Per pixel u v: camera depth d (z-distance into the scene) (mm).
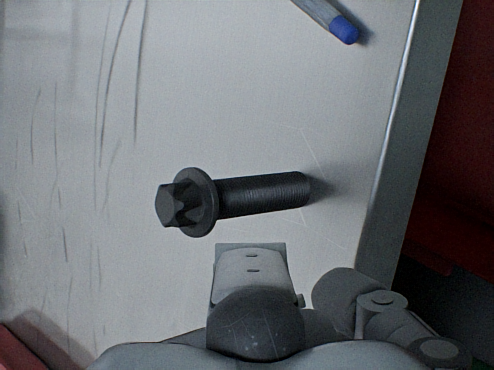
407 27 253
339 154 286
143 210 397
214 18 331
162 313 397
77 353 482
